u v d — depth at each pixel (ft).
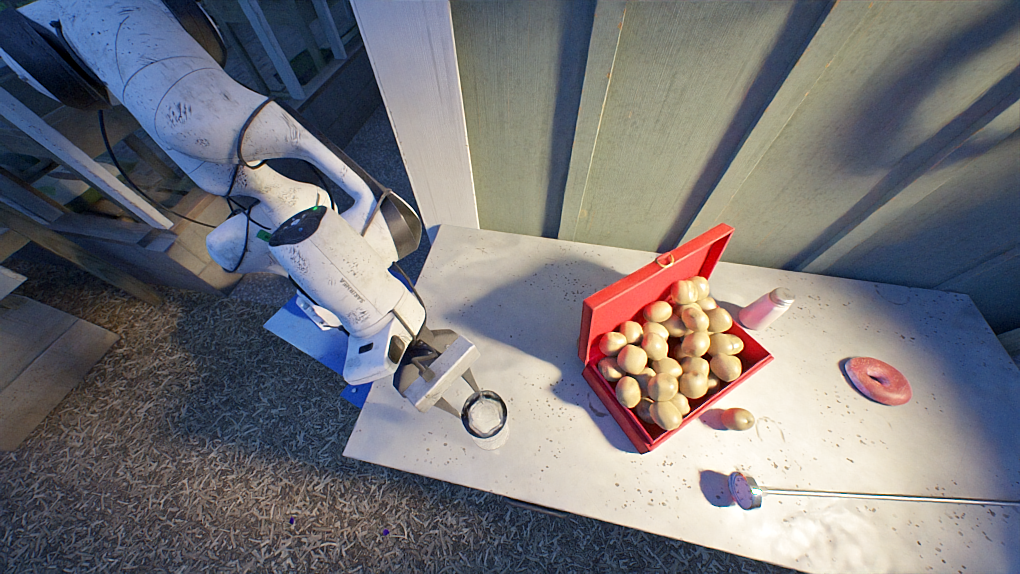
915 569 1.614
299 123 1.350
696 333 1.971
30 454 4.660
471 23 1.744
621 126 2.028
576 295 2.527
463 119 2.116
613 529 3.984
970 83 1.545
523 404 2.090
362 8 1.719
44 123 3.710
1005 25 1.377
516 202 2.724
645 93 1.849
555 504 1.794
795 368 2.167
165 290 6.154
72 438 4.758
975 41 1.430
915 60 1.516
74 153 3.960
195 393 5.061
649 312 2.028
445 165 2.453
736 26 1.539
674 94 1.823
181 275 5.591
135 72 1.116
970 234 2.153
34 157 6.996
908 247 2.323
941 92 1.591
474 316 2.452
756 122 1.810
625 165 2.240
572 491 1.825
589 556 3.852
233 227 2.070
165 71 1.137
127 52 1.104
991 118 1.597
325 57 9.427
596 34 1.624
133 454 4.614
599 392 2.041
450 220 2.955
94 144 4.456
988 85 1.539
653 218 2.568
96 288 6.226
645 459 1.901
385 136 8.737
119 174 6.751
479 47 1.830
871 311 2.380
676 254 1.807
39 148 4.028
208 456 4.567
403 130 2.277
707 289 2.102
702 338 1.928
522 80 1.925
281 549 3.977
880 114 1.711
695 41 1.615
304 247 1.056
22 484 4.457
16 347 4.548
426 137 2.285
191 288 6.041
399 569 3.839
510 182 2.564
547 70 1.854
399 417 2.069
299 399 4.960
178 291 6.133
